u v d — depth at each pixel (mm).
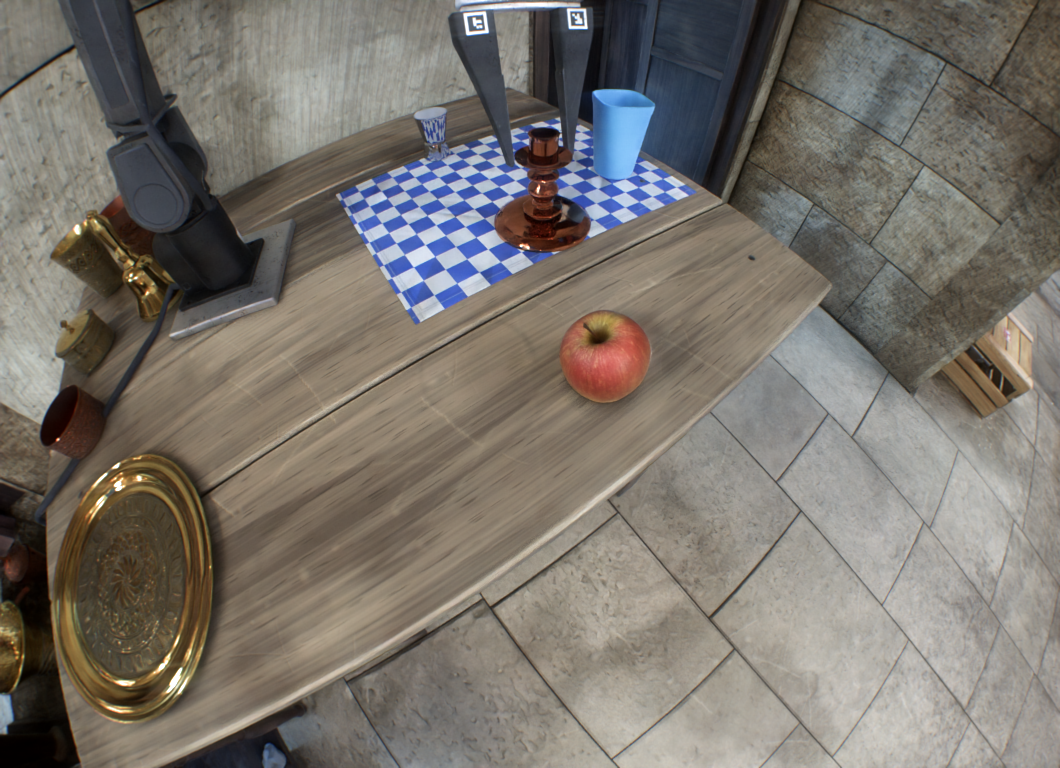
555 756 692
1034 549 855
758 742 681
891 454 1134
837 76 925
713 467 1124
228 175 448
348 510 226
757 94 1136
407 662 809
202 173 255
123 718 114
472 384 280
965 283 901
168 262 269
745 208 1609
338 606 193
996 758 460
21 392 334
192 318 298
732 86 1133
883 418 1217
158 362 281
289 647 174
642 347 232
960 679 662
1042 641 639
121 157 165
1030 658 620
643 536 1015
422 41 490
